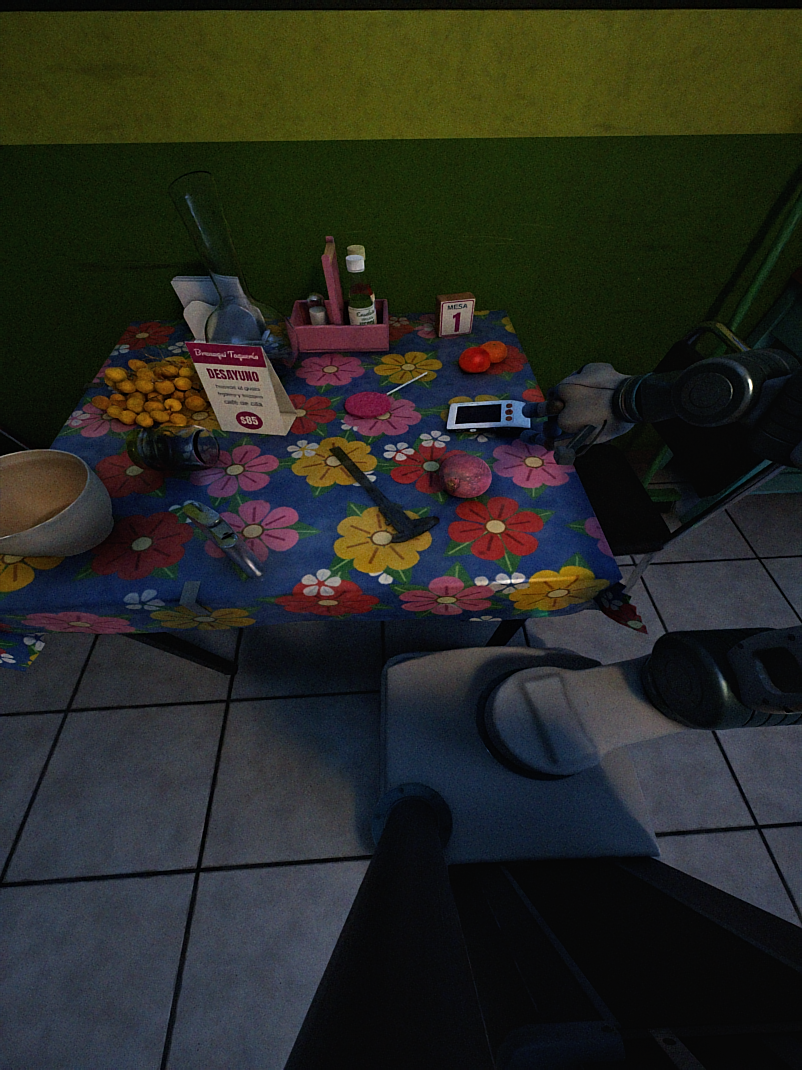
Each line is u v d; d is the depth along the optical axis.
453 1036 0.095
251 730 1.073
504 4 0.638
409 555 0.548
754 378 0.330
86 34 0.609
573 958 0.261
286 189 0.789
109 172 0.751
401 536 0.561
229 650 1.199
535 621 1.253
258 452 0.666
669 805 0.976
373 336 0.810
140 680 1.149
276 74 0.656
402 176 0.782
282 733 1.068
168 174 0.758
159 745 1.052
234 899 0.877
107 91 0.661
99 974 0.811
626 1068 0.179
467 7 0.639
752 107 0.725
